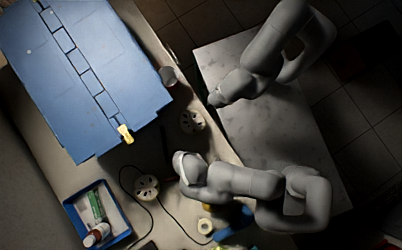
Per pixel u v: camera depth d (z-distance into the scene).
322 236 1.792
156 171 0.944
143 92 0.718
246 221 0.878
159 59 0.989
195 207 0.932
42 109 0.711
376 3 1.979
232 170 0.647
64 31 0.735
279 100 1.057
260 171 0.630
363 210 1.810
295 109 1.054
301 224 0.703
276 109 1.053
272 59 0.613
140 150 0.952
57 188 0.935
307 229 0.706
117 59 0.727
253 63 0.619
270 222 0.661
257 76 0.709
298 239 1.789
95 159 0.947
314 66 1.920
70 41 0.732
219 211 0.881
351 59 1.682
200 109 0.970
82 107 0.712
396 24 1.962
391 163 1.850
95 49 0.730
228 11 1.960
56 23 0.737
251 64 0.623
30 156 0.948
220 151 0.954
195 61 1.141
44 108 0.711
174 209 0.931
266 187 0.594
